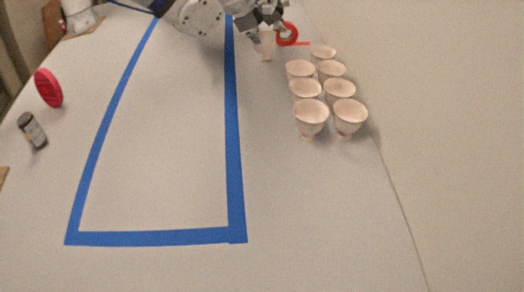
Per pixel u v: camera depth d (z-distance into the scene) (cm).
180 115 74.9
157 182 60.8
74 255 48.1
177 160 64.9
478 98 31.9
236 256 50.5
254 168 63.7
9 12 137.6
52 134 70.7
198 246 51.6
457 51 34.7
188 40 103.4
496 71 27.3
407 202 54.5
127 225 53.7
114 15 129.9
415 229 51.2
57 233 50.8
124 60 95.6
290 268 49.1
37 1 176.0
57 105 76.3
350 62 79.5
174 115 75.0
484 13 26.7
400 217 55.5
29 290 40.8
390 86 58.1
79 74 91.5
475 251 33.0
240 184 60.9
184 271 48.2
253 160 65.2
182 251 50.8
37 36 189.3
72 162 64.0
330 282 47.2
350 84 71.4
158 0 47.5
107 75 89.5
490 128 30.1
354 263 49.4
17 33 157.3
